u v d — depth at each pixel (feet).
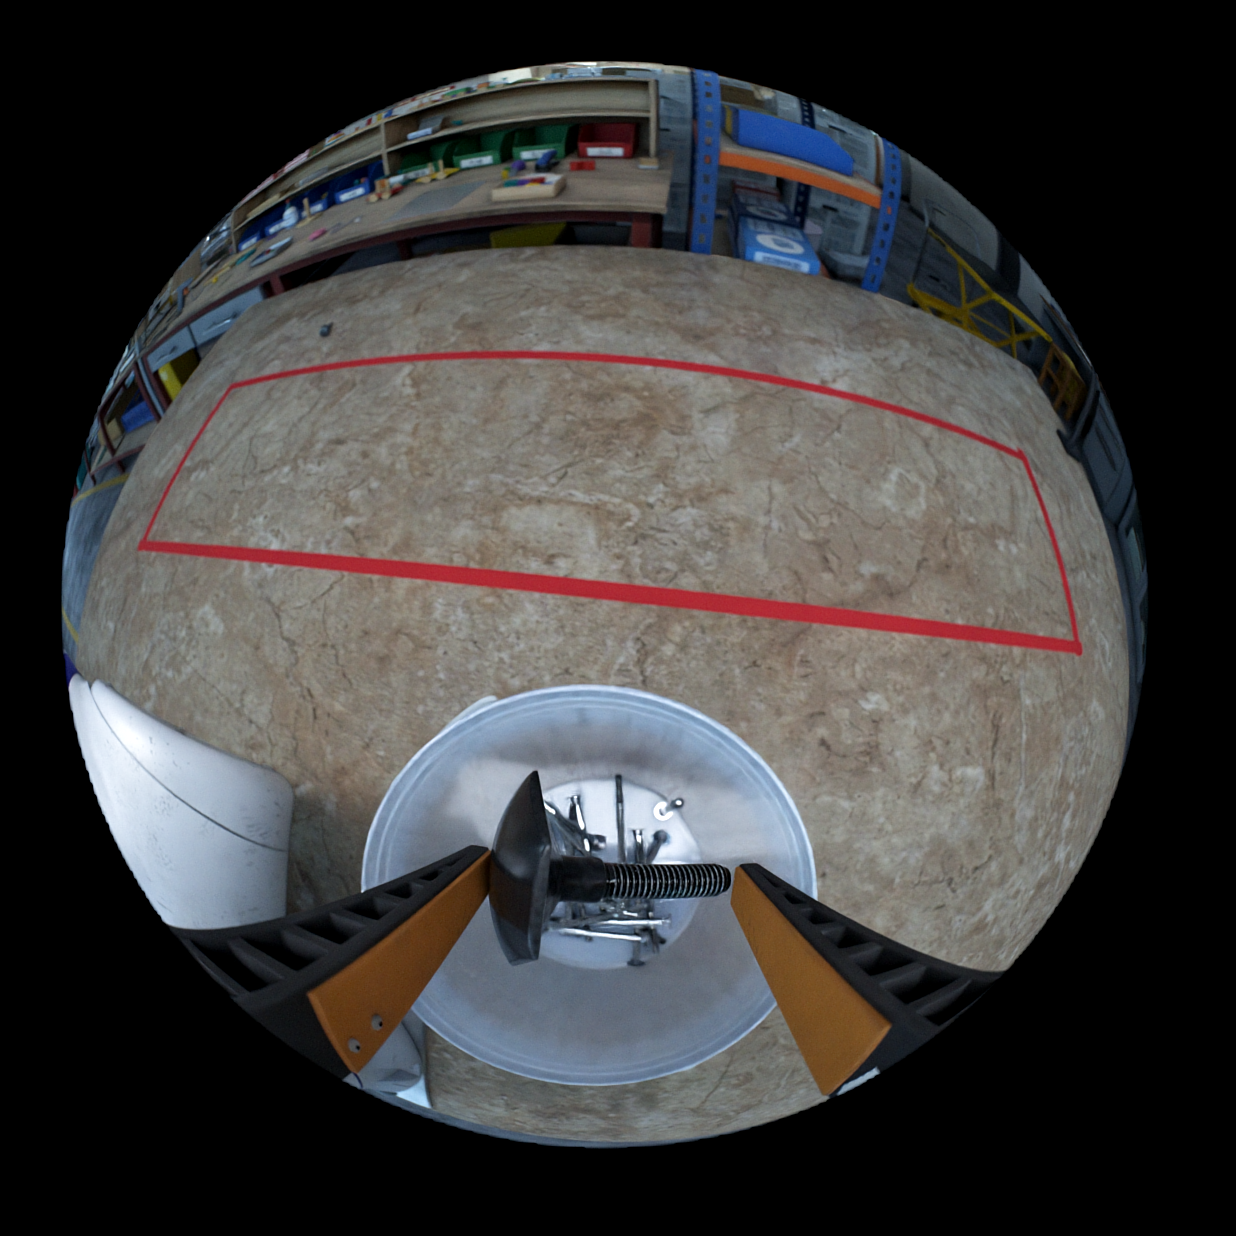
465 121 2.996
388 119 2.147
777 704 1.318
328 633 1.430
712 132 1.717
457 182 2.965
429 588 1.491
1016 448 1.803
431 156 3.471
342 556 1.551
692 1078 0.827
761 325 2.084
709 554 1.523
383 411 1.859
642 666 1.375
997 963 0.783
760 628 1.416
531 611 1.452
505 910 0.237
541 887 0.226
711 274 2.322
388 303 2.305
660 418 1.780
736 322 2.088
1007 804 1.115
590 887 0.274
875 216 9.571
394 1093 0.612
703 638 1.406
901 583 1.471
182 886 0.363
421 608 1.462
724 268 2.367
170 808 0.407
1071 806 1.036
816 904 0.213
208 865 0.430
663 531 1.561
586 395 1.842
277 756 1.254
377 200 3.053
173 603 1.494
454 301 2.239
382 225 2.532
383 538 1.577
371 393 1.922
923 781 1.191
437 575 1.509
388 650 1.405
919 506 1.610
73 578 4.520
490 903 0.265
